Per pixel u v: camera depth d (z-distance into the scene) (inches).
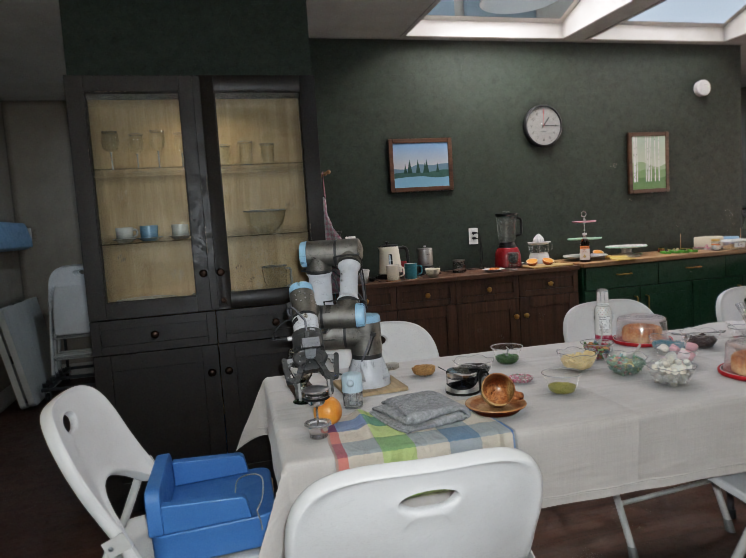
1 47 146.88
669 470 57.57
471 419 56.59
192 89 101.69
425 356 89.83
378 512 38.10
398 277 148.32
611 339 79.59
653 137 182.65
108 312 100.94
